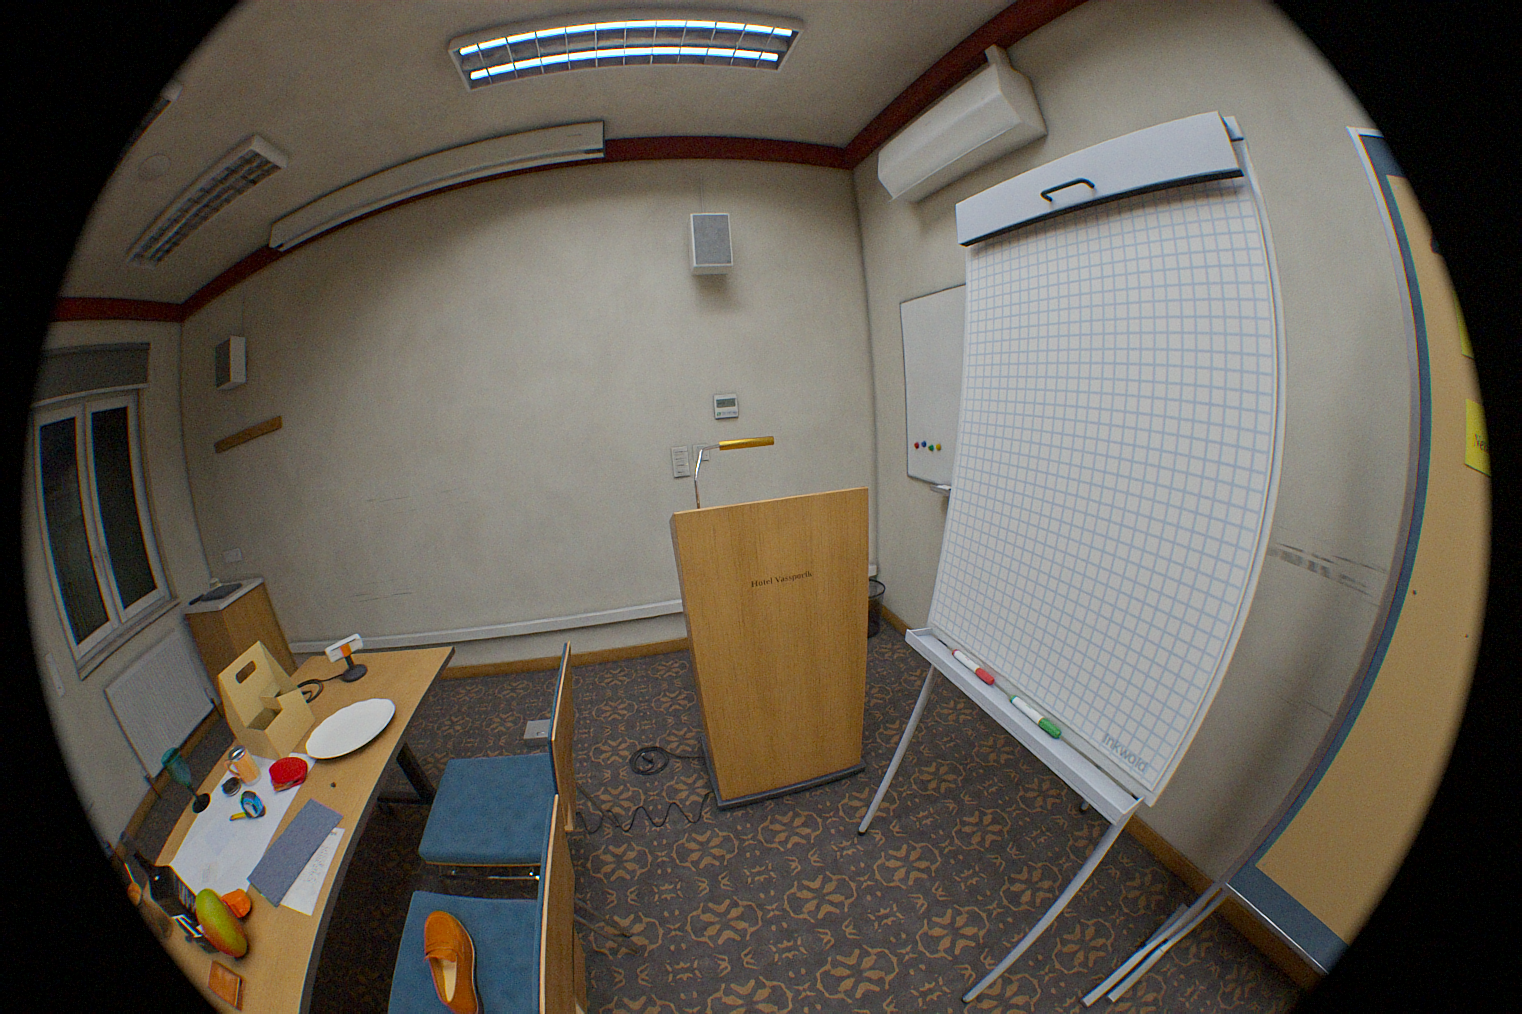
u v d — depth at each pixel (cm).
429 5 41.2
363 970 45.4
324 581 185.8
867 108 154.2
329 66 39.9
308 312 147.7
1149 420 48.1
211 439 135.8
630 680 226.2
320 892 31.1
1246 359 30.7
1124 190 39.7
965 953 73.4
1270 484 29.7
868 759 160.4
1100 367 55.8
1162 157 30.5
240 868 23.0
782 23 90.6
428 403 186.0
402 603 204.3
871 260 217.6
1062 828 105.6
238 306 123.4
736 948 86.6
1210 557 38.8
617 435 217.5
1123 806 43.1
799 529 122.0
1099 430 57.5
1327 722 33.1
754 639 127.0
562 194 176.7
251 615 152.1
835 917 94.8
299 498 171.0
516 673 231.1
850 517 125.2
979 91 89.7
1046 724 64.3
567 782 87.5
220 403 134.1
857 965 77.5
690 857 120.6
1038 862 96.2
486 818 86.3
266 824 37.7
